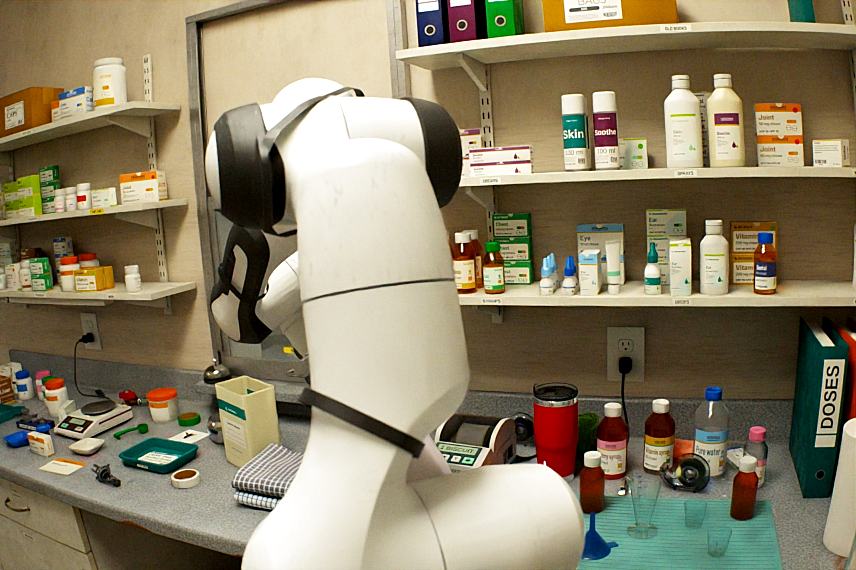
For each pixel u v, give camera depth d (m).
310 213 0.435
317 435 0.425
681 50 1.277
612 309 1.430
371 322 0.411
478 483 0.450
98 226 1.956
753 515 1.036
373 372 0.408
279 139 0.483
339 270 0.417
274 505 1.203
